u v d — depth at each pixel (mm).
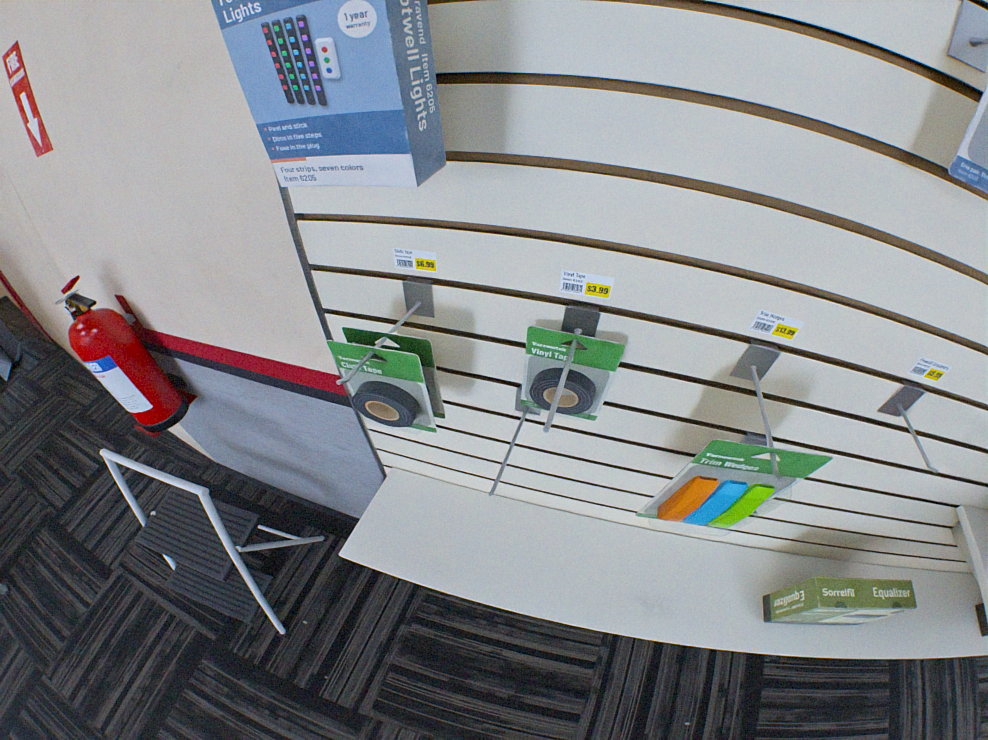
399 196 346
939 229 200
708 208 273
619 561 664
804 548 627
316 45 141
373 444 767
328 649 1046
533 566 659
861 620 481
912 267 234
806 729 761
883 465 407
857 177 206
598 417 509
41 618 888
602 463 596
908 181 189
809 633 519
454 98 260
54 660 781
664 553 672
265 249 470
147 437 1669
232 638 1026
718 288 324
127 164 402
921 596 524
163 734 709
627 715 897
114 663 853
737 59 179
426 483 790
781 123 202
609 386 438
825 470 451
